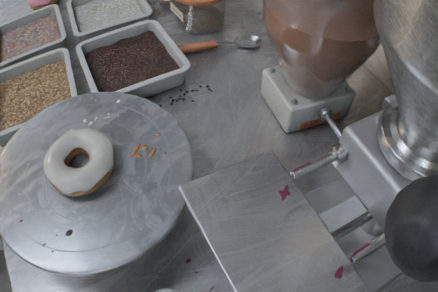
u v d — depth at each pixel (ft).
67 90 1.986
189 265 1.452
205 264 1.457
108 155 1.347
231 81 2.145
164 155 1.462
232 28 2.497
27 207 1.286
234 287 0.986
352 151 1.148
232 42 2.327
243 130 1.911
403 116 0.937
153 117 1.589
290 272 1.014
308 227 1.107
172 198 1.341
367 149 1.095
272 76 1.904
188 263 1.458
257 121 1.952
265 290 0.980
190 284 1.400
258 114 1.983
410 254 0.311
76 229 1.243
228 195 1.177
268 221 1.120
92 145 1.369
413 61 0.664
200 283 1.404
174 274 1.425
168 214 1.298
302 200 1.168
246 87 2.115
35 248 1.182
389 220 0.350
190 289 1.386
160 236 1.245
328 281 0.993
